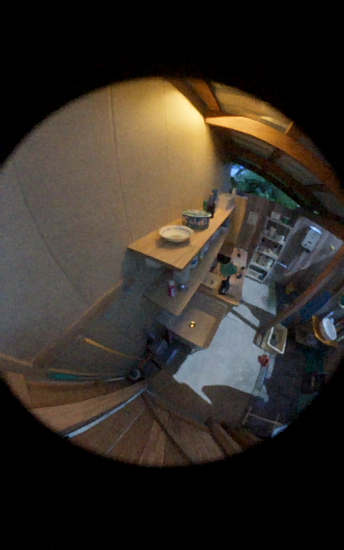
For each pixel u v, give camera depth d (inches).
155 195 18.33
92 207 10.70
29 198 4.28
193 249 16.65
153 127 9.17
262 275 92.62
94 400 9.93
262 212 65.63
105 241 14.53
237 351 52.46
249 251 94.21
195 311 55.37
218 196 31.96
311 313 29.18
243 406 25.55
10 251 4.26
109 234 14.62
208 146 23.58
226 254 67.47
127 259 19.65
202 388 39.54
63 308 11.45
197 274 31.46
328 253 34.54
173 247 17.25
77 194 8.35
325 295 22.56
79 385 14.01
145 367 50.97
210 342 33.62
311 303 31.74
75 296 12.92
